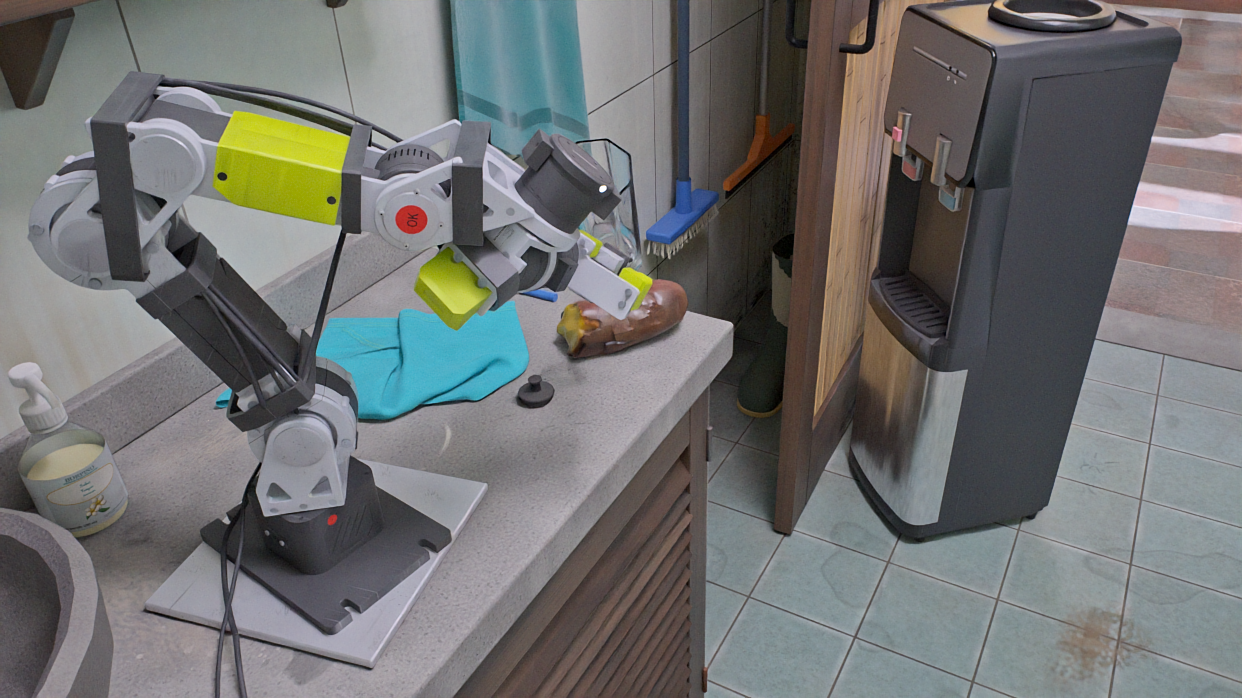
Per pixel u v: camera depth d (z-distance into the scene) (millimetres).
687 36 1717
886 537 1851
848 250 1779
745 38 2083
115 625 746
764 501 1948
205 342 652
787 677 1587
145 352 949
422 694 693
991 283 1516
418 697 689
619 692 1087
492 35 1216
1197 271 2678
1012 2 1484
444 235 632
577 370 1021
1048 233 1488
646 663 1153
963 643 1633
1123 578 1743
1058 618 1671
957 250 1584
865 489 1927
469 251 647
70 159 617
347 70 1092
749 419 2179
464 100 1222
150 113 592
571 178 642
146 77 611
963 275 1499
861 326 2072
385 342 1061
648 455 963
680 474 1099
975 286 1512
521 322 1108
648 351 1048
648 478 1000
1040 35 1366
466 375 992
